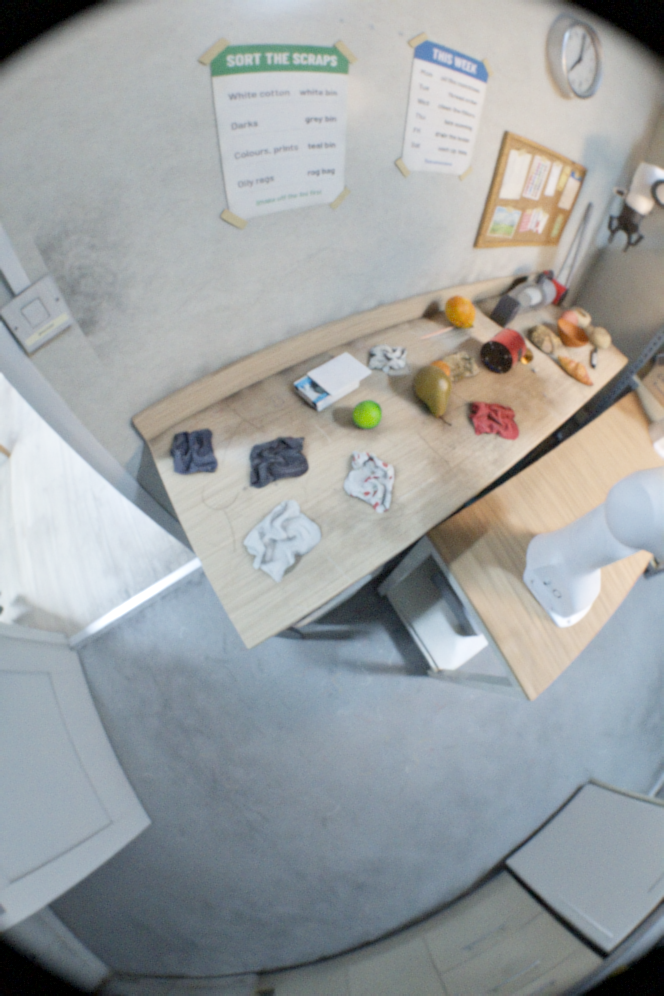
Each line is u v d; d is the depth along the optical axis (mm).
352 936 588
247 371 643
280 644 1247
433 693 1169
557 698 1127
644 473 319
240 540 536
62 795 558
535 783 953
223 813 912
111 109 126
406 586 1211
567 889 389
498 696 1152
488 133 356
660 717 993
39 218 190
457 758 1042
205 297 463
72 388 424
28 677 771
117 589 1299
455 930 471
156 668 1168
